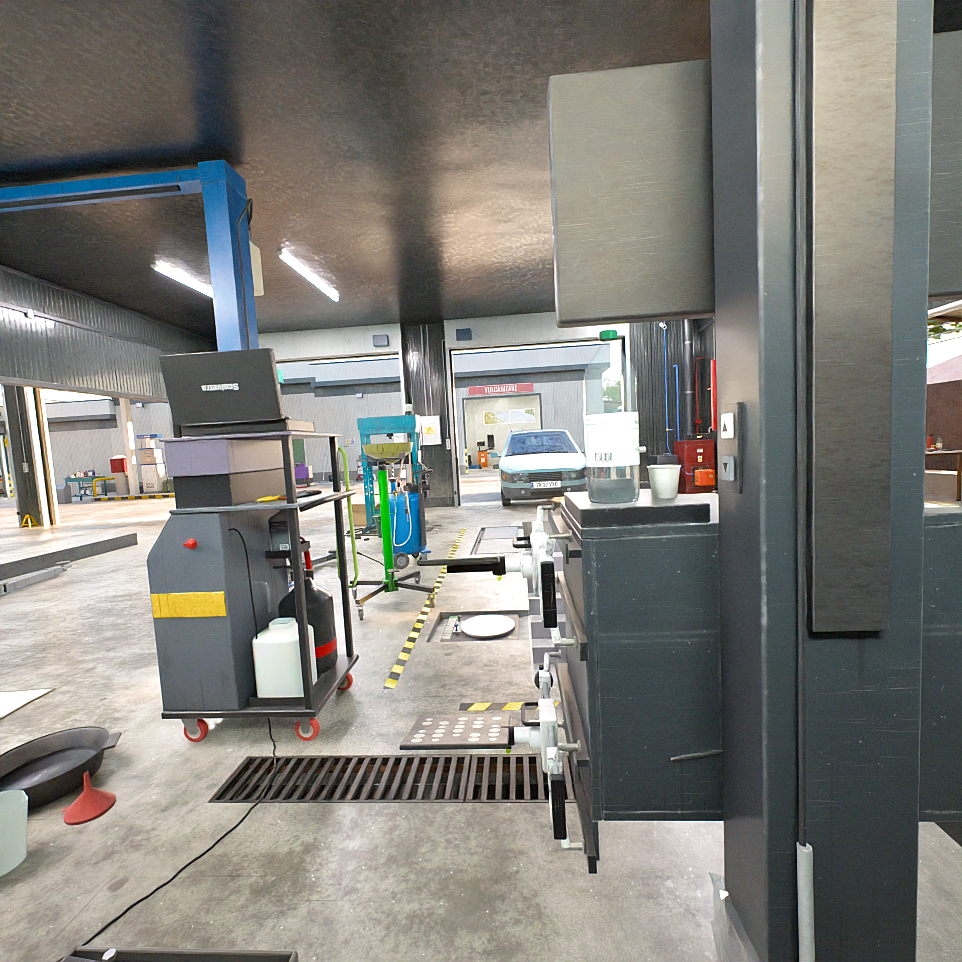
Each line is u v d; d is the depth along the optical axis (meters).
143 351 7.605
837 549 0.646
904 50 0.607
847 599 0.650
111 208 4.456
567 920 1.168
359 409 20.450
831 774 0.689
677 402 8.858
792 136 0.624
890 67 0.594
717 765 0.853
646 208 0.832
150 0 2.478
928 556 0.799
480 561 0.965
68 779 1.702
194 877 1.346
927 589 0.803
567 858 1.341
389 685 2.386
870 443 0.632
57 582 4.946
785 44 0.616
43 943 1.181
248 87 3.095
